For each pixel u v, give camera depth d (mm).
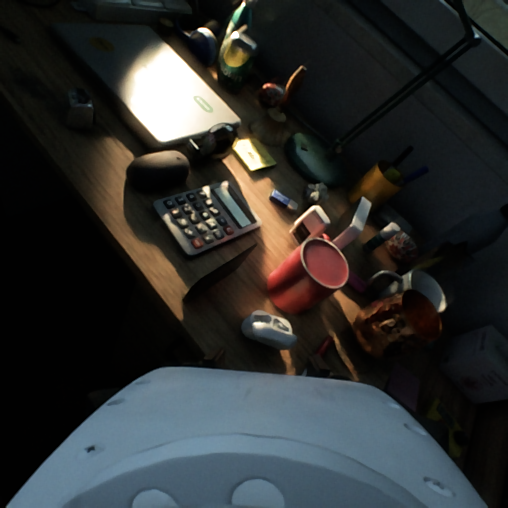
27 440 821
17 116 456
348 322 520
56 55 546
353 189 702
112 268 1163
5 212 1045
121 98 529
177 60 666
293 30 771
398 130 718
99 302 1080
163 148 530
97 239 1195
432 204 740
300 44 775
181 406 82
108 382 970
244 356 409
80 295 1065
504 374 652
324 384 116
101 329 1039
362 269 607
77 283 1081
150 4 703
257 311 404
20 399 858
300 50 781
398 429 81
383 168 693
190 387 99
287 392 98
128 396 92
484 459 654
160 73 615
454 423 643
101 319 1055
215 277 402
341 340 494
